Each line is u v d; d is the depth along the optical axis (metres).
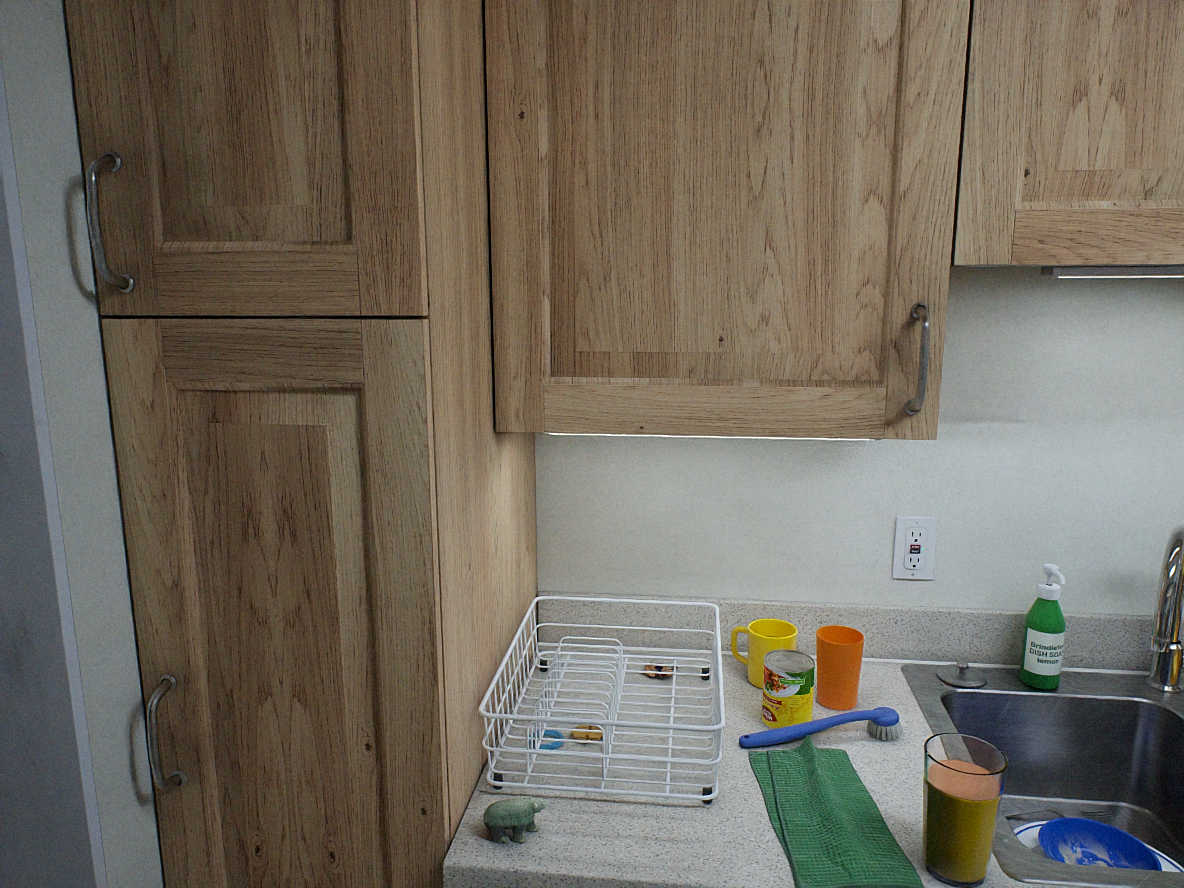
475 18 1.096
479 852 1.037
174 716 1.052
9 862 0.990
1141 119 1.058
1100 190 1.083
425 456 0.947
